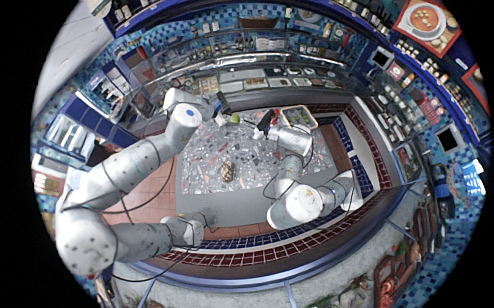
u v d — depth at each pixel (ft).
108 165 0.282
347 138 5.161
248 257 1.972
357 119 4.204
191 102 1.010
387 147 2.708
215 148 2.893
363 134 3.984
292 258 1.601
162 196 4.092
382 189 2.851
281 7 3.621
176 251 1.879
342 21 2.039
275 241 2.729
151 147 0.653
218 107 1.404
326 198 0.812
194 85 3.378
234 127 3.232
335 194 0.884
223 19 4.788
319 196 0.768
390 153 2.568
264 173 2.619
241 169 2.649
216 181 2.475
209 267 1.417
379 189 3.038
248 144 2.978
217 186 2.418
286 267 1.331
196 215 1.487
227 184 2.458
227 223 2.018
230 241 3.100
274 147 1.611
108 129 2.396
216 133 3.121
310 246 1.910
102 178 0.214
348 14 1.227
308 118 3.327
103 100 3.676
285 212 0.738
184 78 3.572
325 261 1.178
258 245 2.634
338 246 1.398
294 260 1.507
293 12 3.932
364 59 6.279
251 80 3.839
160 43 4.433
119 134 3.231
